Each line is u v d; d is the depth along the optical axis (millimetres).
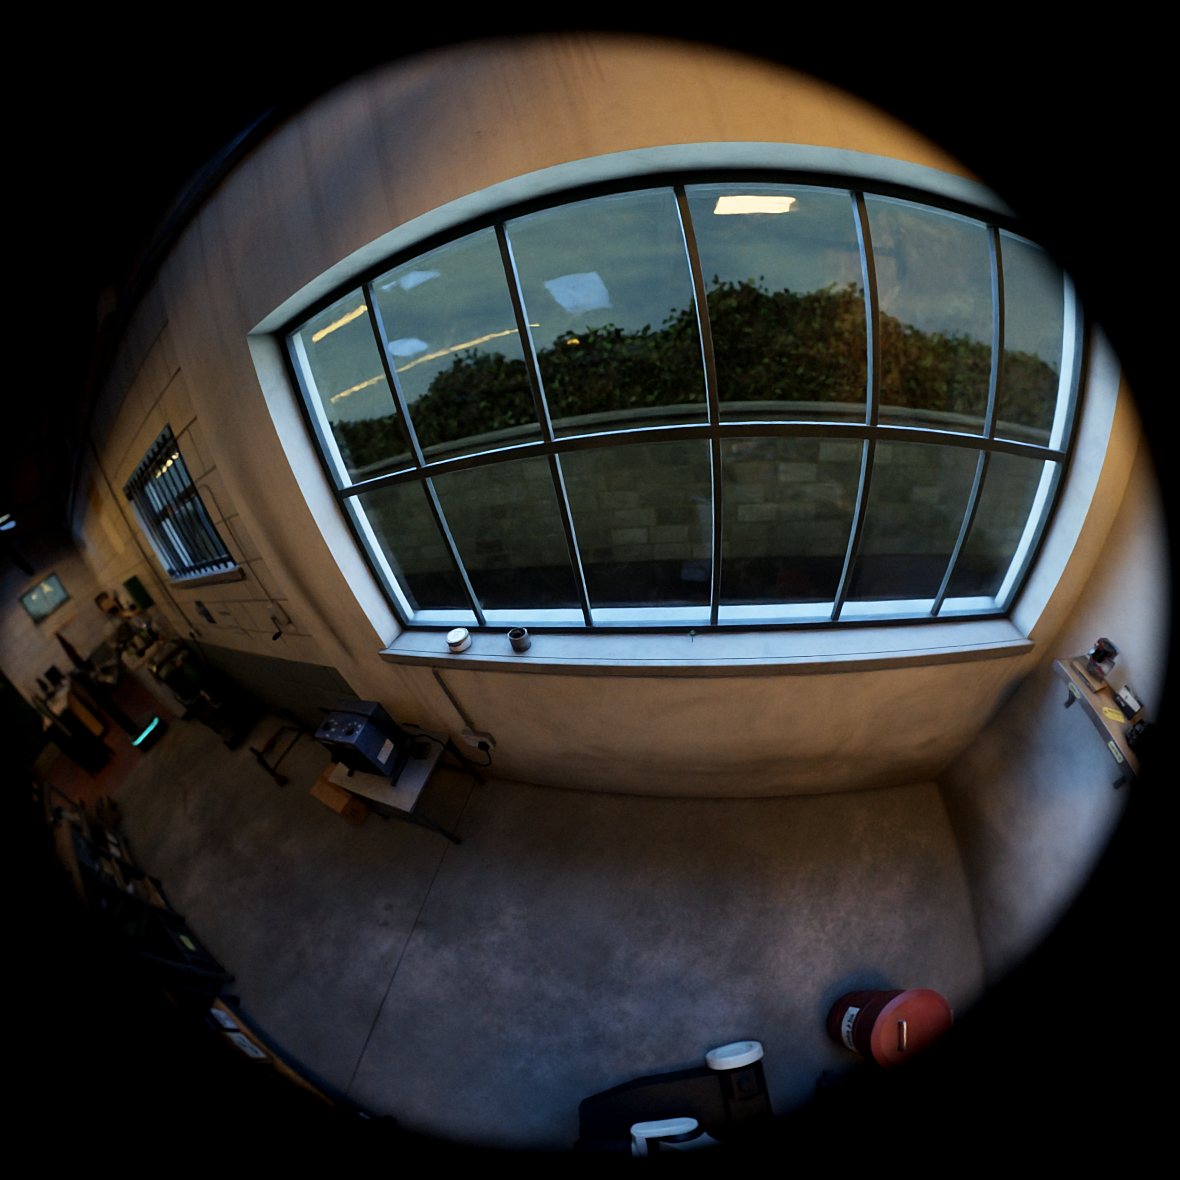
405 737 1523
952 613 830
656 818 1527
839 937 801
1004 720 820
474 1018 768
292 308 616
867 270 412
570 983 904
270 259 477
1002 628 729
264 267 490
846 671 912
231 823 1573
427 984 893
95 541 1995
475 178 376
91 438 1007
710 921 1044
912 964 555
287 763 2062
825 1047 423
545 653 1141
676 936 1020
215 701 2107
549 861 1419
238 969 733
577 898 1244
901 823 1101
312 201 385
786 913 976
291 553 1114
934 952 546
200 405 778
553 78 207
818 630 979
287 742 2246
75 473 1264
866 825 1172
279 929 1014
